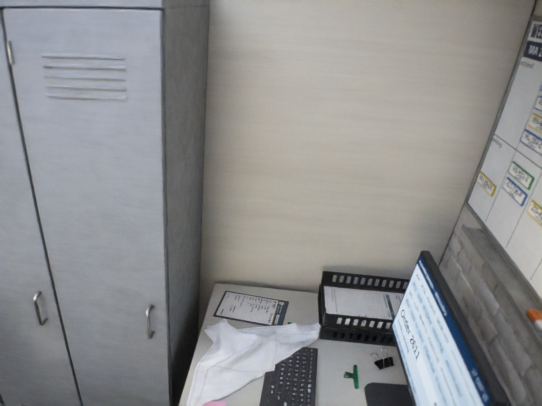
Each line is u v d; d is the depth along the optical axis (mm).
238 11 1190
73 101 889
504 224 1128
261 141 1406
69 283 1187
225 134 1408
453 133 1308
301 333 1451
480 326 1214
